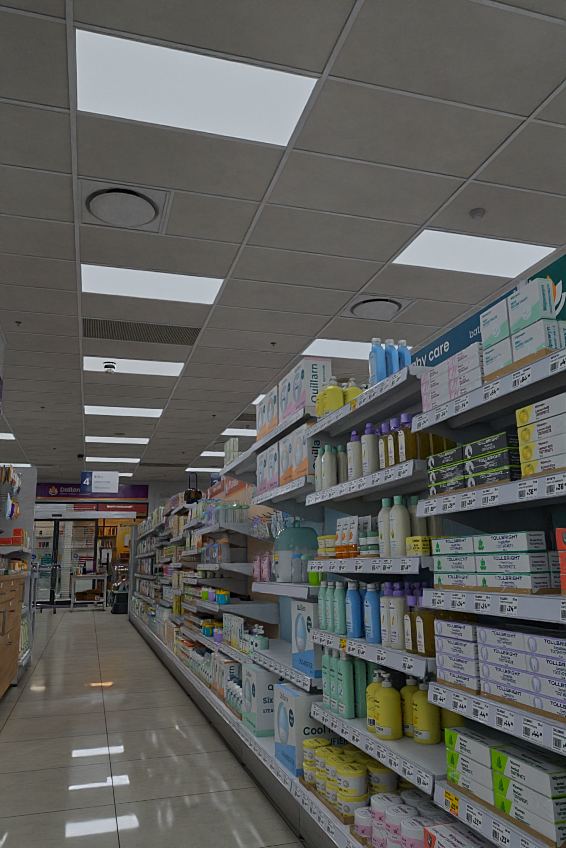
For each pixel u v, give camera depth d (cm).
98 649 758.2
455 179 410.8
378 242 489.9
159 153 379.2
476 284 567.7
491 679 137.1
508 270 539.9
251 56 308.2
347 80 323.8
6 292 565.3
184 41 298.5
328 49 304.8
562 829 116.5
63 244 483.5
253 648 329.8
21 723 401.8
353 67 316.2
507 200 436.1
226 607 411.8
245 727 304.0
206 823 240.3
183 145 372.4
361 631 209.9
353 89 331.2
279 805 250.4
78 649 761.9
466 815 138.7
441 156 387.2
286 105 340.5
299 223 460.3
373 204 437.6
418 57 310.7
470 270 538.6
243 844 221.6
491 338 141.7
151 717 411.0
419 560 164.4
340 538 224.9
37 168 391.0
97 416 1035.2
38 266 517.6
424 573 240.7
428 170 400.8
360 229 470.2
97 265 516.0
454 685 149.2
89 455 1391.9
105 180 403.6
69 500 1749.3
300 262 519.9
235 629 371.1
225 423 1103.9
